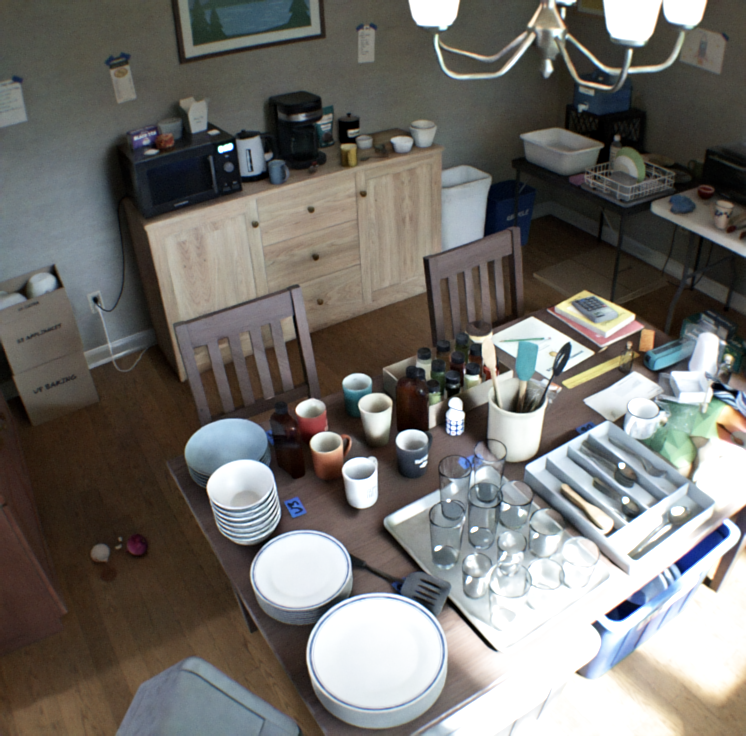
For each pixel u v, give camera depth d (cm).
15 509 201.7
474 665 131.8
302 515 167.1
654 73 365.7
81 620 227.1
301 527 163.9
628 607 211.3
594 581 146.4
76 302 334.8
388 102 375.6
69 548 254.6
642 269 411.8
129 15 278.8
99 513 269.9
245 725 123.5
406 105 382.8
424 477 175.9
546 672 164.2
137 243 322.9
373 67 359.3
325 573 145.3
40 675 207.9
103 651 217.0
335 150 354.2
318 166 334.8
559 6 137.5
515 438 173.5
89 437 308.9
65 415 322.8
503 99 417.0
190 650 218.2
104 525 264.5
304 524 164.7
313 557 148.9
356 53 349.7
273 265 334.8
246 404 221.6
